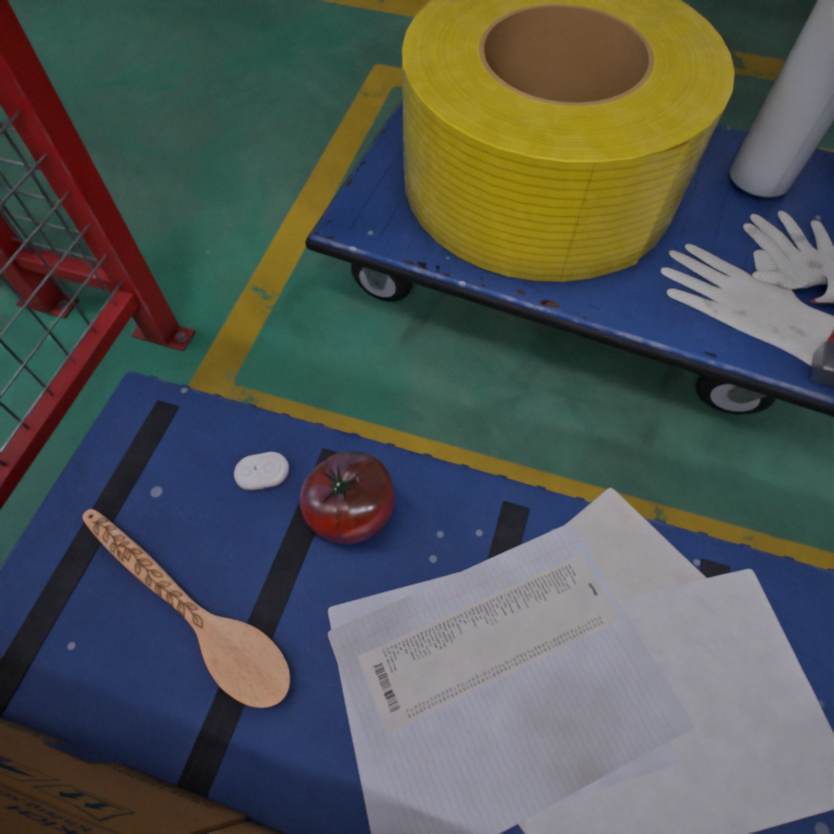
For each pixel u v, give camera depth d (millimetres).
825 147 1191
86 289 1025
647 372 943
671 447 881
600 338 805
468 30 789
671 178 723
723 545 664
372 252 861
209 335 978
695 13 806
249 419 740
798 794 552
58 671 604
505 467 867
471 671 600
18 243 900
